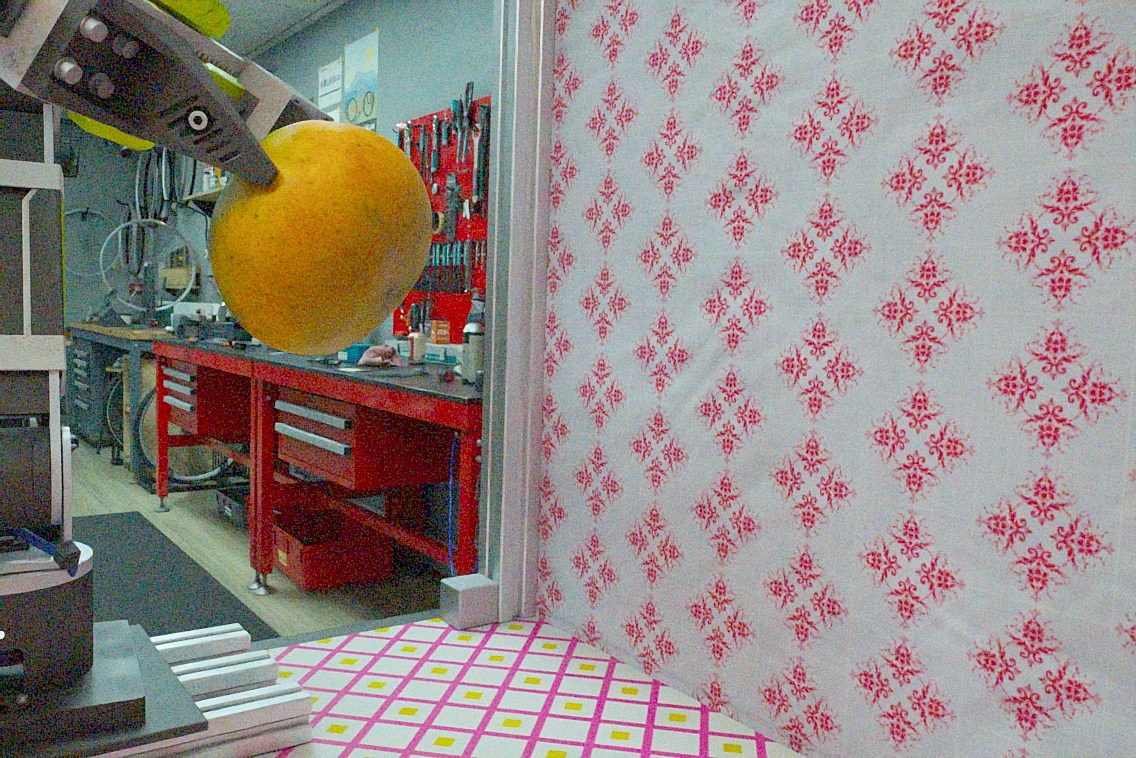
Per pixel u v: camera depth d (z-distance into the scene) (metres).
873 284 0.541
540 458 0.827
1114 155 0.432
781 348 0.599
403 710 0.637
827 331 0.569
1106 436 0.438
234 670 0.619
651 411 0.704
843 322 0.559
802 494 0.587
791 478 0.594
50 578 0.523
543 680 0.696
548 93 0.798
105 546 4.163
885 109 0.532
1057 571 0.458
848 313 0.556
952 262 0.500
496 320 0.817
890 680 0.537
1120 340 0.432
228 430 4.455
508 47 0.786
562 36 0.789
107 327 6.274
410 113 4.088
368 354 3.231
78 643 0.545
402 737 0.597
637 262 0.714
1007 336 0.476
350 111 4.599
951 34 0.498
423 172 3.939
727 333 0.638
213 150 0.281
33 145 0.581
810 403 0.580
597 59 0.750
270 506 3.571
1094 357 0.441
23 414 0.523
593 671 0.717
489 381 0.822
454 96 3.775
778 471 0.603
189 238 7.022
